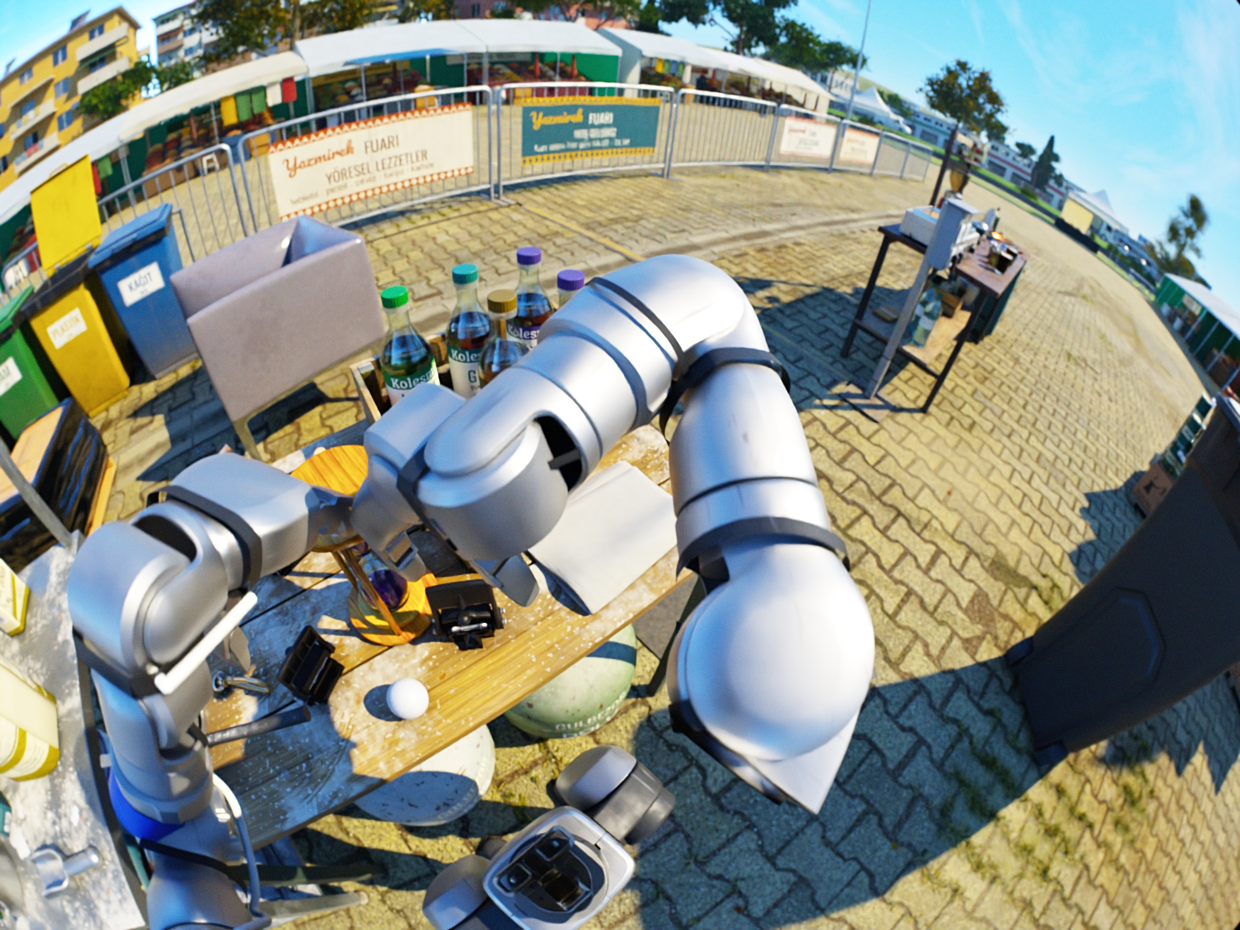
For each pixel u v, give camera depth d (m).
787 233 3.941
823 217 4.629
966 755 1.023
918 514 1.697
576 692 0.888
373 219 3.619
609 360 0.203
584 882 0.302
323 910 0.541
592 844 0.347
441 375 0.729
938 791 0.959
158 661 0.119
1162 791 0.651
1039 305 4.174
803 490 0.182
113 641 0.101
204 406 1.839
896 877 0.798
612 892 0.331
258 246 1.541
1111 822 0.682
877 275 2.073
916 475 1.854
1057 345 3.365
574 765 0.522
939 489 1.804
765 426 0.194
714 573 0.207
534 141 3.779
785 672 0.140
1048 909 0.550
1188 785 0.583
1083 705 0.822
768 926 0.748
